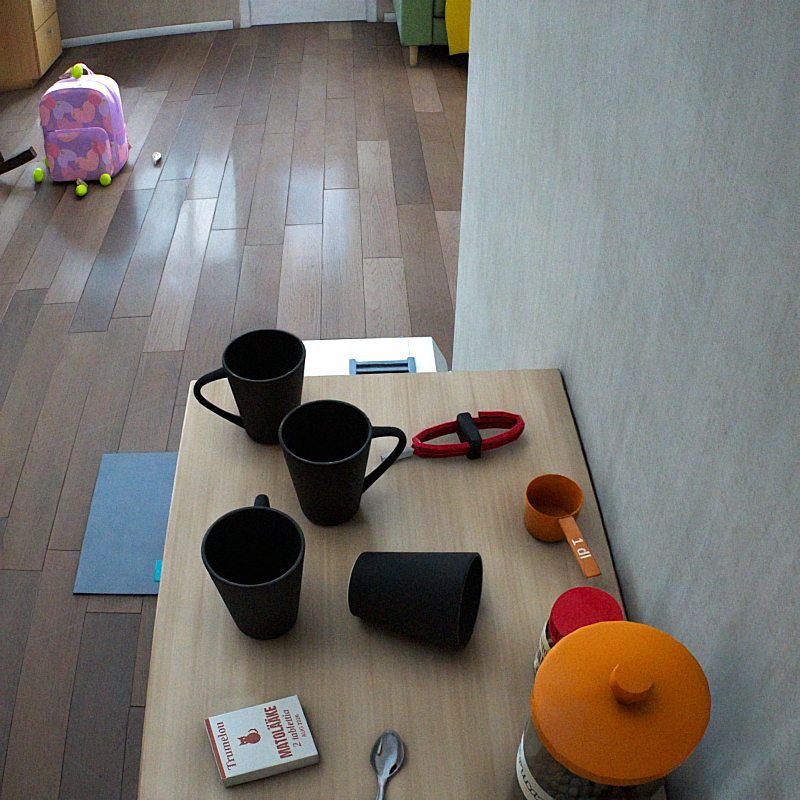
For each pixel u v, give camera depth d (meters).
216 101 3.831
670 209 0.666
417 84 3.956
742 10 0.484
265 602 0.729
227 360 0.934
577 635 0.560
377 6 4.659
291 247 2.863
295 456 0.817
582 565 0.802
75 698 1.636
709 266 0.596
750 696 0.525
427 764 0.697
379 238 2.903
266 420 0.943
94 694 1.647
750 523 0.540
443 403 1.031
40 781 1.485
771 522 0.507
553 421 1.009
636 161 0.740
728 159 0.543
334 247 2.861
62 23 4.536
